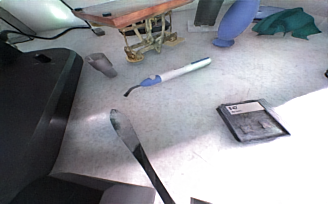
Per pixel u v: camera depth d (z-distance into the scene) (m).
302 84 0.132
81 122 0.117
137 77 0.160
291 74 0.144
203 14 0.226
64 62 0.145
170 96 0.133
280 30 0.196
